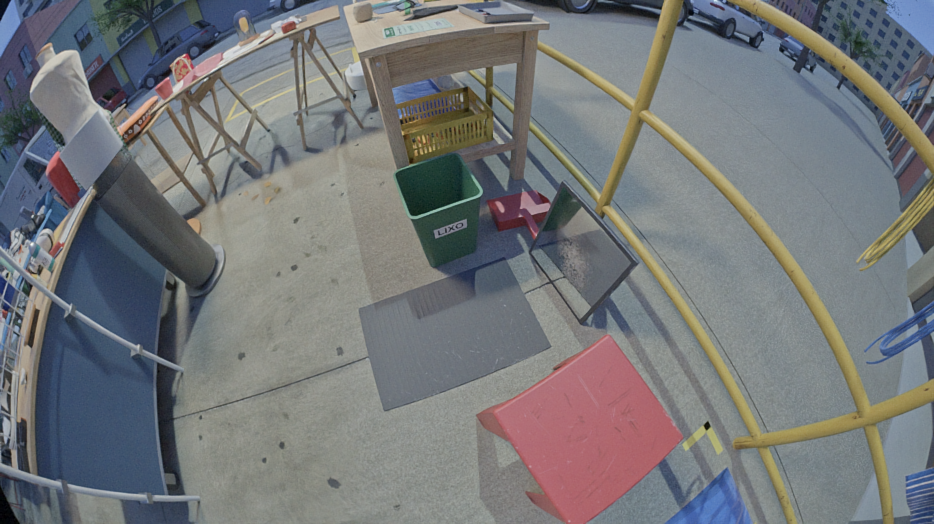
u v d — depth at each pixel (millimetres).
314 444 738
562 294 1017
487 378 884
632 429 431
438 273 1091
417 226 864
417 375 881
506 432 443
